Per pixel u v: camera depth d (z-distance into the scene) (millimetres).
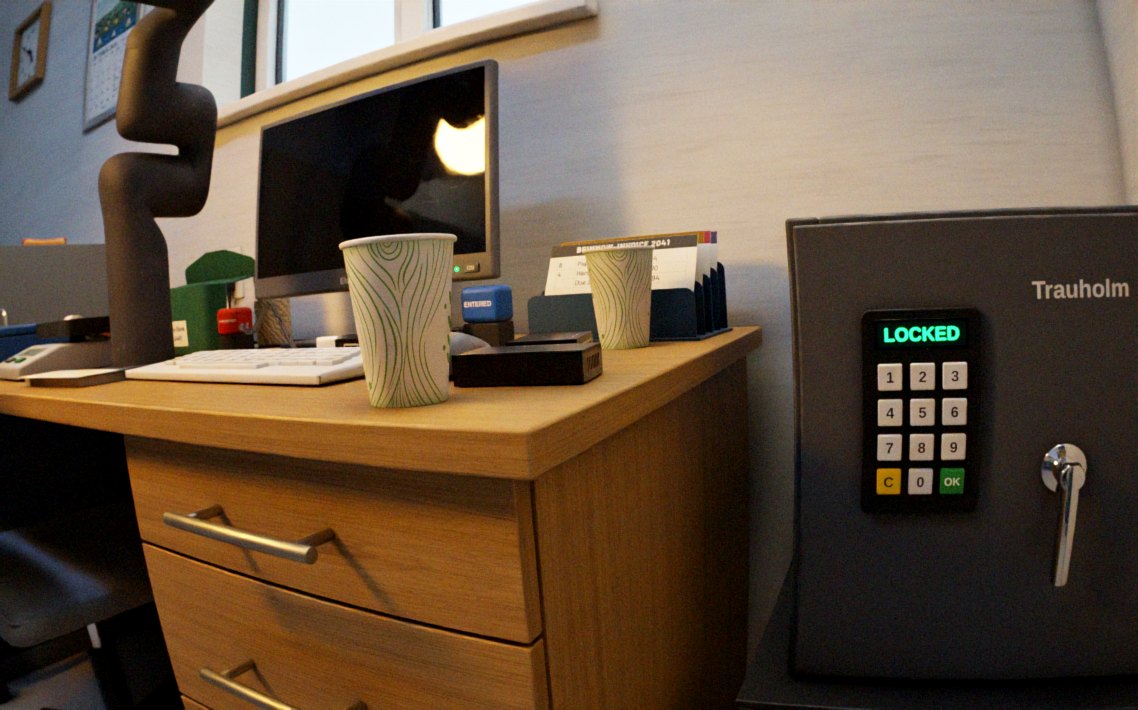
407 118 1009
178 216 923
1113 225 454
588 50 1067
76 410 574
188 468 519
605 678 488
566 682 429
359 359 643
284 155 1127
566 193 1108
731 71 976
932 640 547
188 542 533
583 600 456
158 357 859
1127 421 461
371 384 453
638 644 553
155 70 805
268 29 1610
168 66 821
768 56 949
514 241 1155
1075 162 776
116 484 1536
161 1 755
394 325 437
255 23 1624
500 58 1135
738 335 844
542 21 1067
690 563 696
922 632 551
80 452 1446
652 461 588
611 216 1079
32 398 628
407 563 423
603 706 484
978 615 527
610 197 1077
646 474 574
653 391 531
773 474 1008
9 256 1278
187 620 553
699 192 1017
